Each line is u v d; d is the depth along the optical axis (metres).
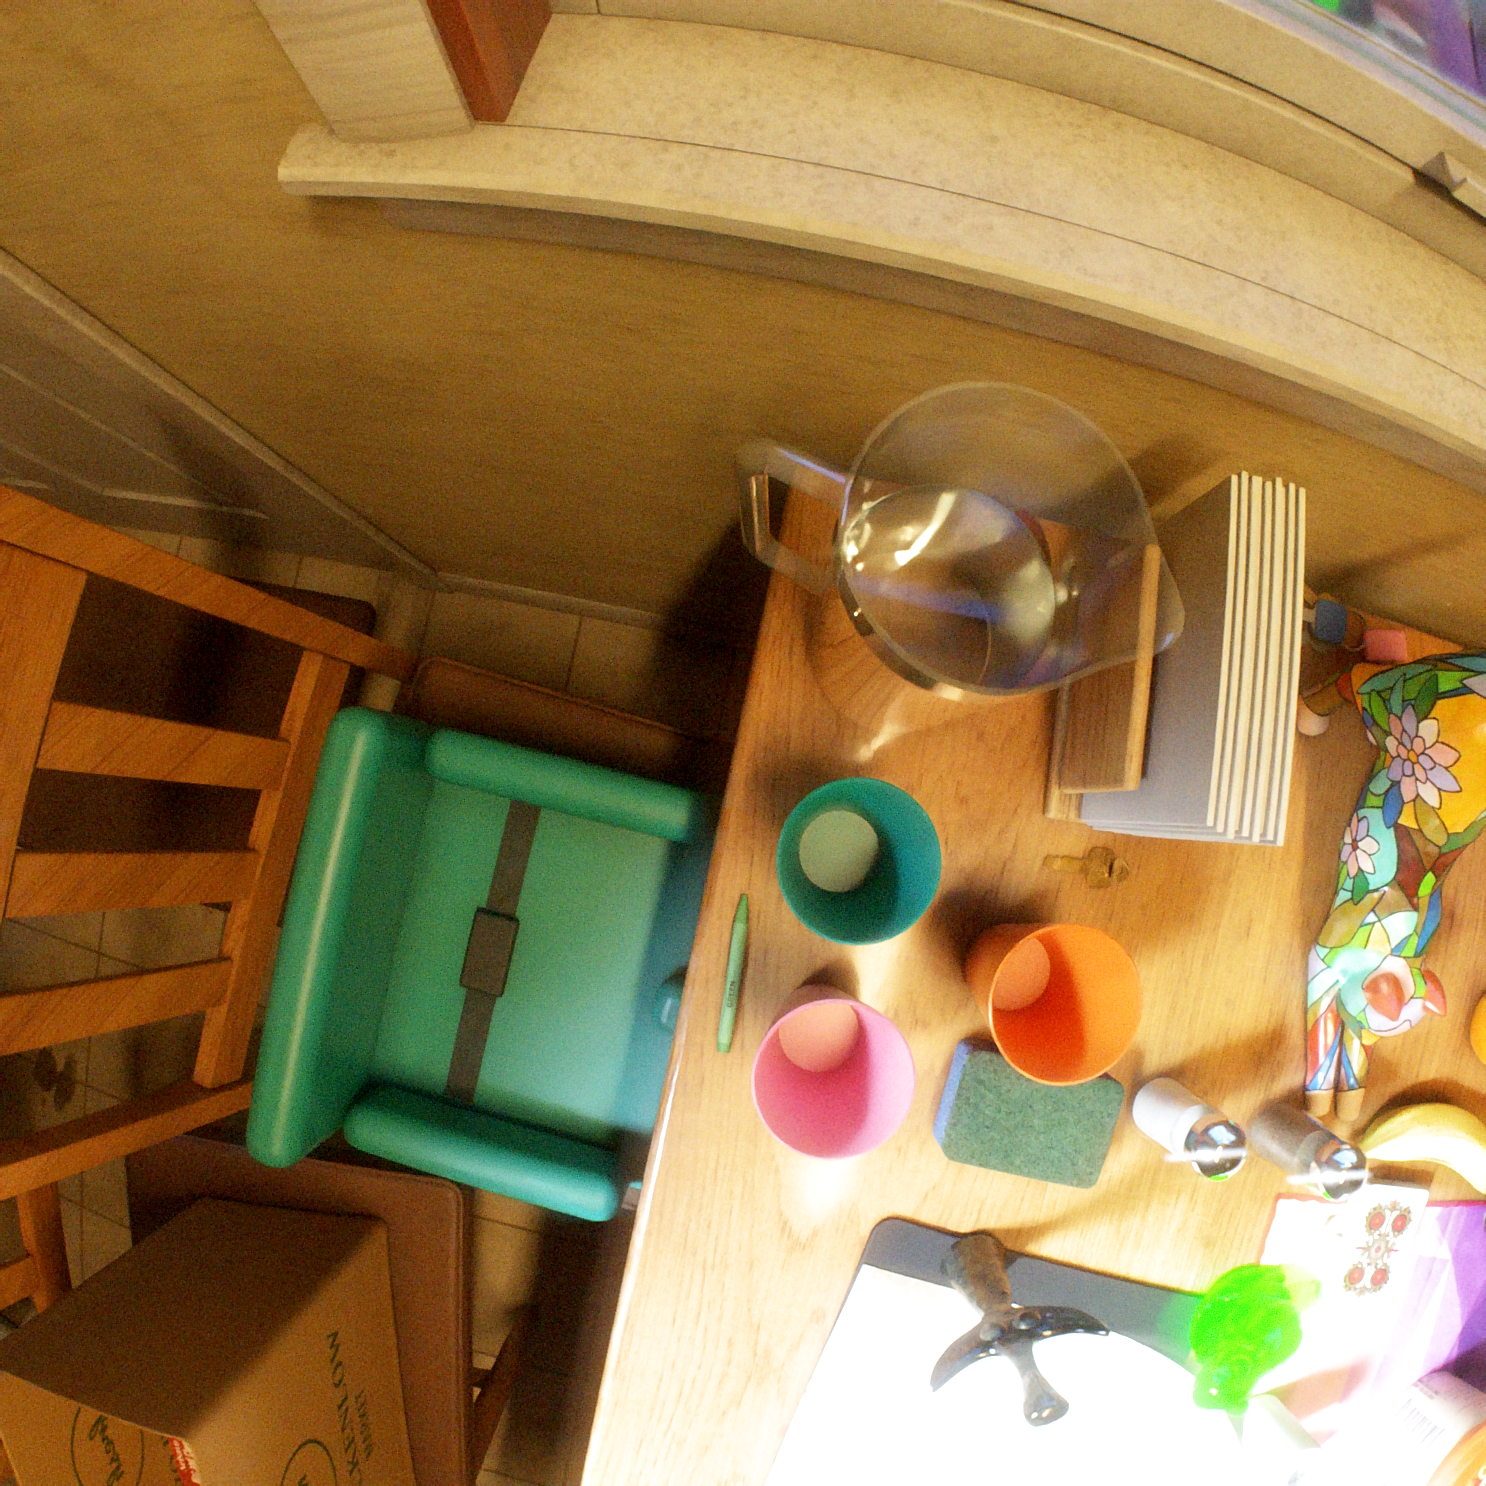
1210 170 0.279
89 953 1.258
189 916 1.258
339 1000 0.585
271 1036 0.553
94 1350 0.489
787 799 0.504
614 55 0.283
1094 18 0.240
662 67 0.283
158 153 0.298
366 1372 0.695
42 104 0.237
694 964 0.502
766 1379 0.492
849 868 0.486
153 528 1.237
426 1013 0.690
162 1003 0.584
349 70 0.240
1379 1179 0.485
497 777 0.626
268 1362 0.535
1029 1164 0.463
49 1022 0.476
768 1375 0.492
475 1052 0.687
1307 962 0.496
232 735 0.593
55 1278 0.670
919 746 0.504
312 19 0.210
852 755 0.504
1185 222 0.278
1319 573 0.521
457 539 0.974
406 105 0.263
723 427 0.534
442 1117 0.645
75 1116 1.249
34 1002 0.461
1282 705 0.342
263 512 1.008
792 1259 0.495
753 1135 0.497
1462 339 0.276
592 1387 1.227
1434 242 0.272
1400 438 0.326
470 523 0.892
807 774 0.504
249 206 0.348
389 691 1.265
